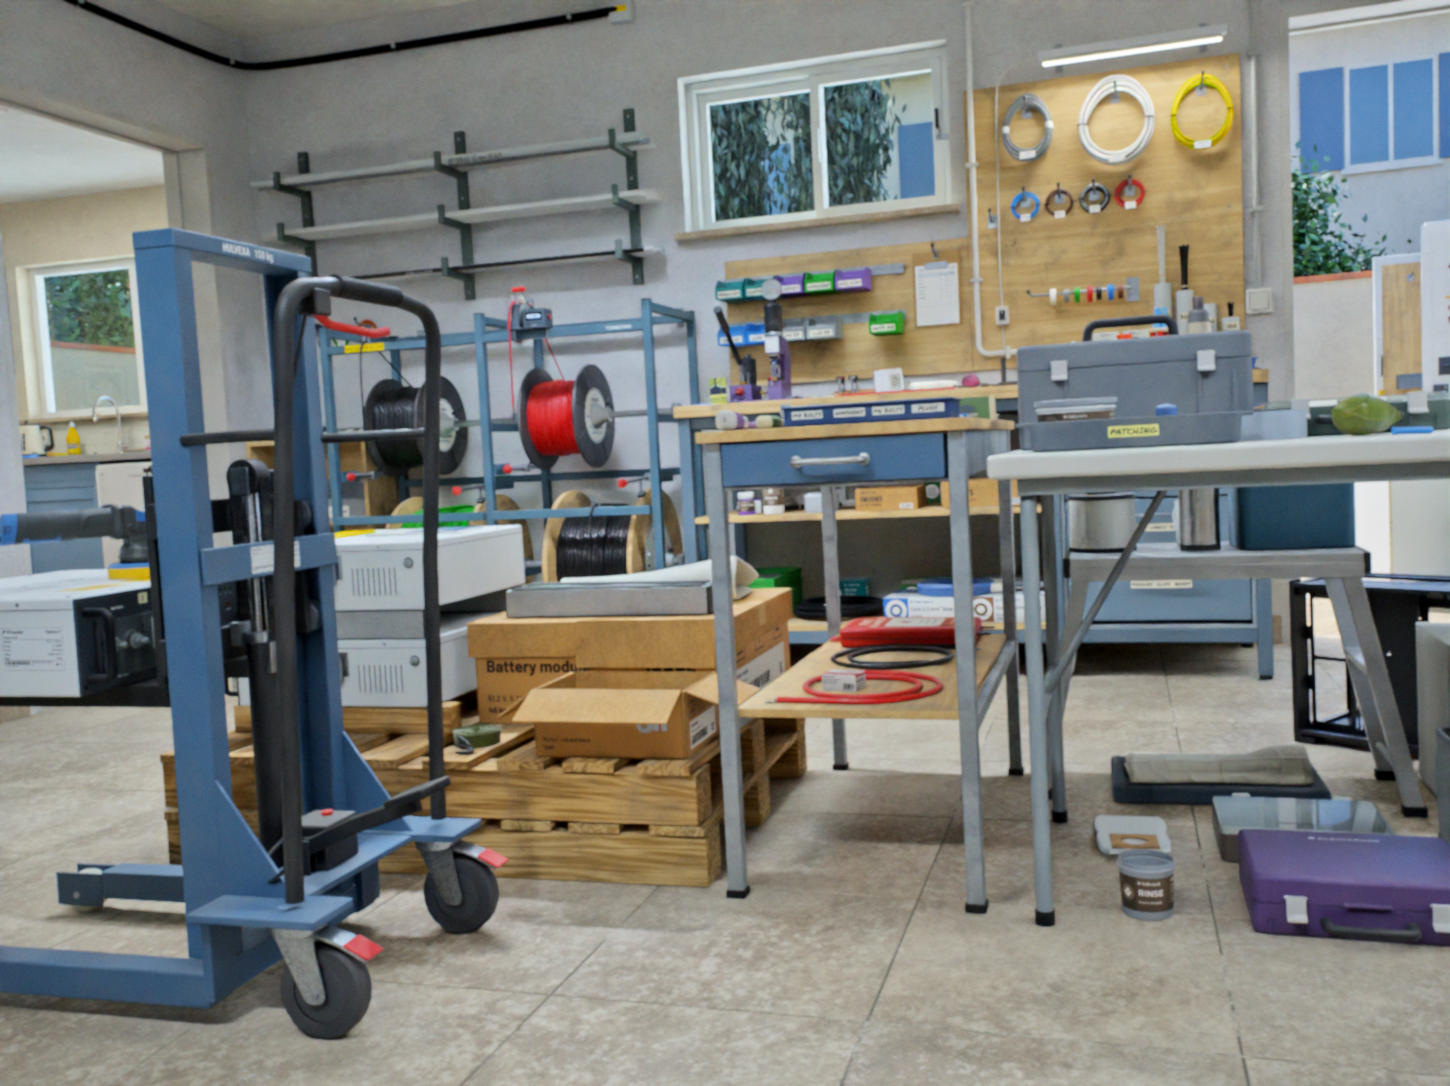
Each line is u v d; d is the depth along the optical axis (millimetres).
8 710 4086
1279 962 1771
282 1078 1583
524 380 4566
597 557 4431
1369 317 9723
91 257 8026
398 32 5087
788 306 4685
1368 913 1824
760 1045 1597
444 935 2025
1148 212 4300
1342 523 2432
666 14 4759
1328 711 3266
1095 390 2205
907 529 4633
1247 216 4229
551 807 2245
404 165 4922
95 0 4557
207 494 1758
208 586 1754
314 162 5241
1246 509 2470
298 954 1673
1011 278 4445
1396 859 1905
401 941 2010
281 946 1680
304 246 5239
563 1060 1586
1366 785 2597
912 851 2314
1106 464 1828
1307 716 2991
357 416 5270
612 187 4654
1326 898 1839
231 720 3895
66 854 2589
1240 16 4194
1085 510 2593
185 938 2079
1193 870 2148
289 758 1665
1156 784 2532
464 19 5000
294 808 1672
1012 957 1826
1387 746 2395
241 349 5227
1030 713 1920
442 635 2551
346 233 5130
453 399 4905
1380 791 2552
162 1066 1636
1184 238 4273
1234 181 4216
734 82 4789
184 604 1748
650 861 2202
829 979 1782
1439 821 2151
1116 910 1987
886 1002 1700
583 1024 1682
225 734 1778
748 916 2035
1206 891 2049
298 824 1676
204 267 5103
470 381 5107
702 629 2386
